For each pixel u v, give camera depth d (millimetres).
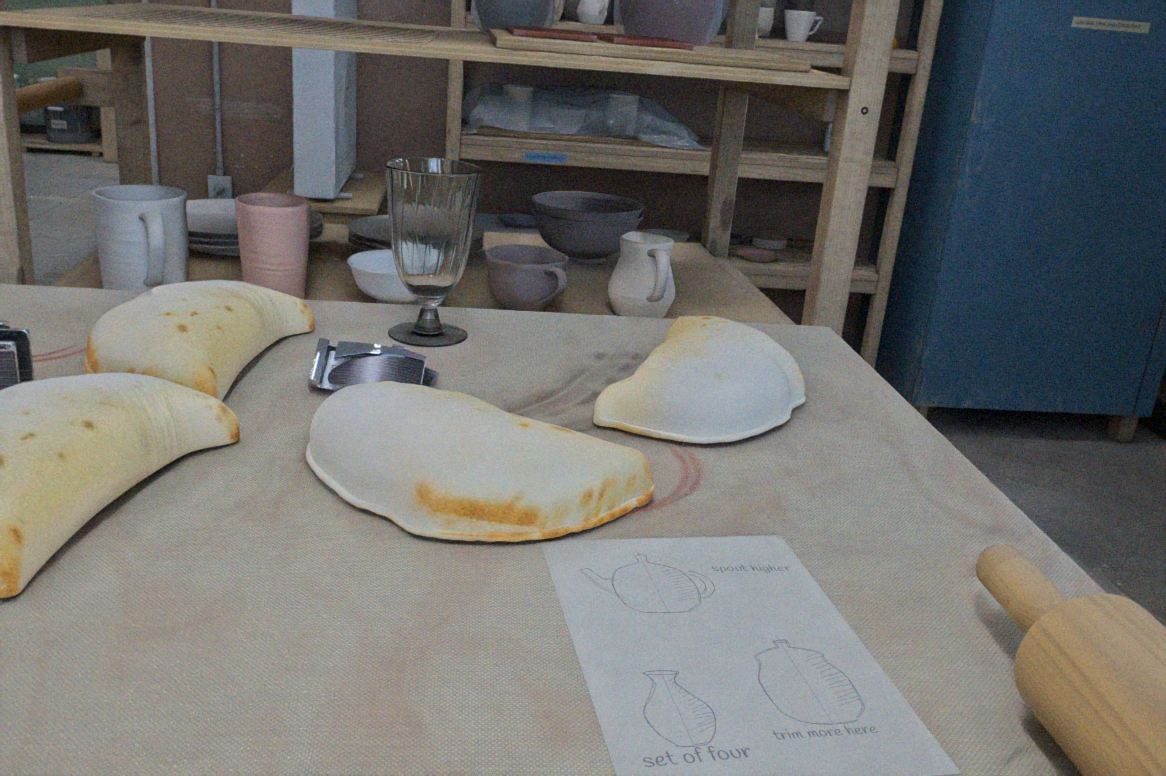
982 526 678
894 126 3357
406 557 583
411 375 805
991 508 705
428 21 3147
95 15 1045
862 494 709
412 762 430
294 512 621
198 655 485
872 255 3492
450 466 603
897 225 3023
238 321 826
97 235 1161
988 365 3111
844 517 674
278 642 500
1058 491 2887
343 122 2882
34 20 997
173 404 664
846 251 1178
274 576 554
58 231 4683
